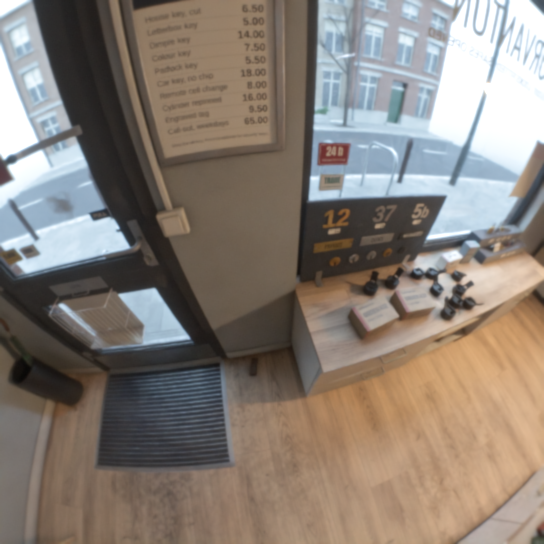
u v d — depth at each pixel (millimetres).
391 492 759
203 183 554
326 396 1189
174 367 1326
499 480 638
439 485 728
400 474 819
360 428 1035
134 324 947
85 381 1191
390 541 575
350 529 654
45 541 401
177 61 328
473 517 545
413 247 1009
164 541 593
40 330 817
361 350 760
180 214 573
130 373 1270
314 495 799
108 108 354
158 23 261
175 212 566
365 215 794
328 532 655
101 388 1172
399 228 886
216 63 350
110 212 554
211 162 518
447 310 821
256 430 1060
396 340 777
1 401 645
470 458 785
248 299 969
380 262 1035
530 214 1071
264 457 952
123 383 1214
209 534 649
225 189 583
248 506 766
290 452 969
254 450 980
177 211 567
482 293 910
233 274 834
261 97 424
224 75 372
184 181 537
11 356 808
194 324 1049
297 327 1079
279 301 1031
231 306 981
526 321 1378
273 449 983
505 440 790
